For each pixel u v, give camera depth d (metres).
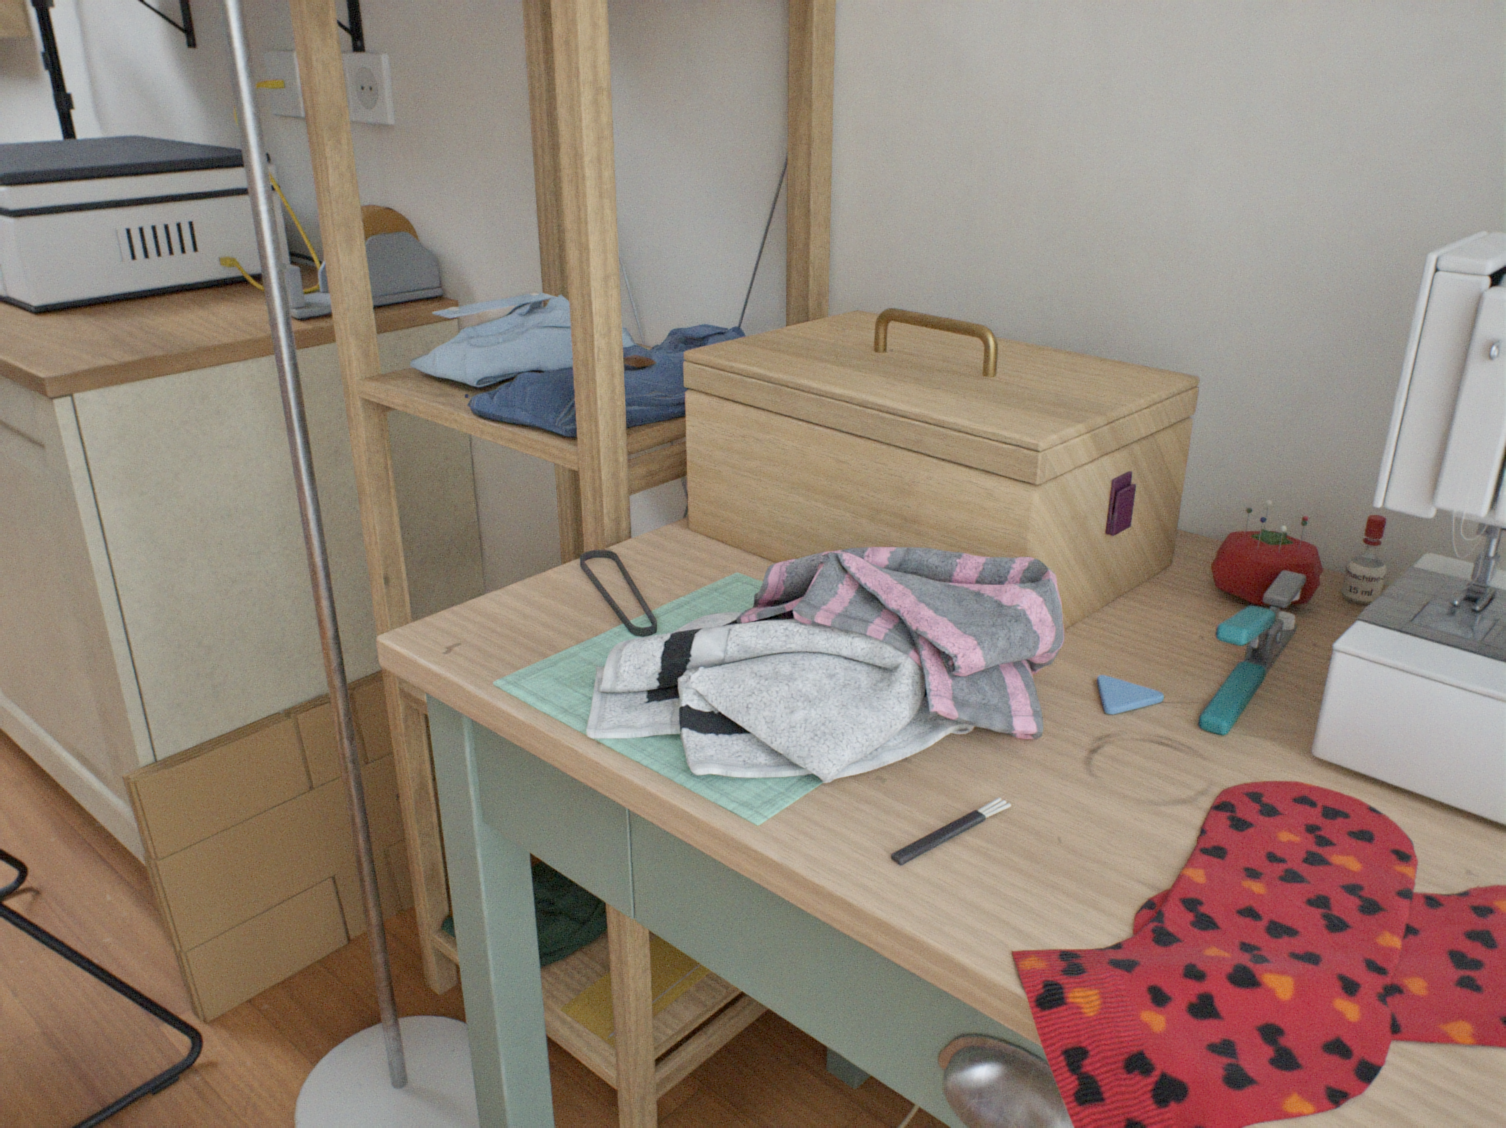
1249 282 0.917
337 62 1.139
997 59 0.998
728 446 0.944
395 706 1.402
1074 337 1.026
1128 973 0.527
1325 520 0.932
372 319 1.237
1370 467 0.899
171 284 1.613
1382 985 0.526
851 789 0.668
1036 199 1.012
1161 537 0.913
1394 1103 0.475
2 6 2.190
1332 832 0.630
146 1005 1.407
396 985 1.582
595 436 1.011
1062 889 0.592
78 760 1.653
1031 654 0.703
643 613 0.866
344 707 1.195
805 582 0.779
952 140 1.047
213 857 1.499
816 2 1.057
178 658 1.447
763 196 1.204
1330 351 0.893
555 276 1.396
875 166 1.107
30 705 1.708
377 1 1.522
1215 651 0.815
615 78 1.290
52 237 1.493
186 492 1.400
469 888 0.898
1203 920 0.564
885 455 0.837
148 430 1.349
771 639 0.716
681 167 1.265
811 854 0.616
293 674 1.568
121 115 2.091
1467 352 0.615
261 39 1.726
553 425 1.069
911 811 0.650
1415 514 0.654
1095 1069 0.501
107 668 1.419
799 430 0.886
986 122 1.021
